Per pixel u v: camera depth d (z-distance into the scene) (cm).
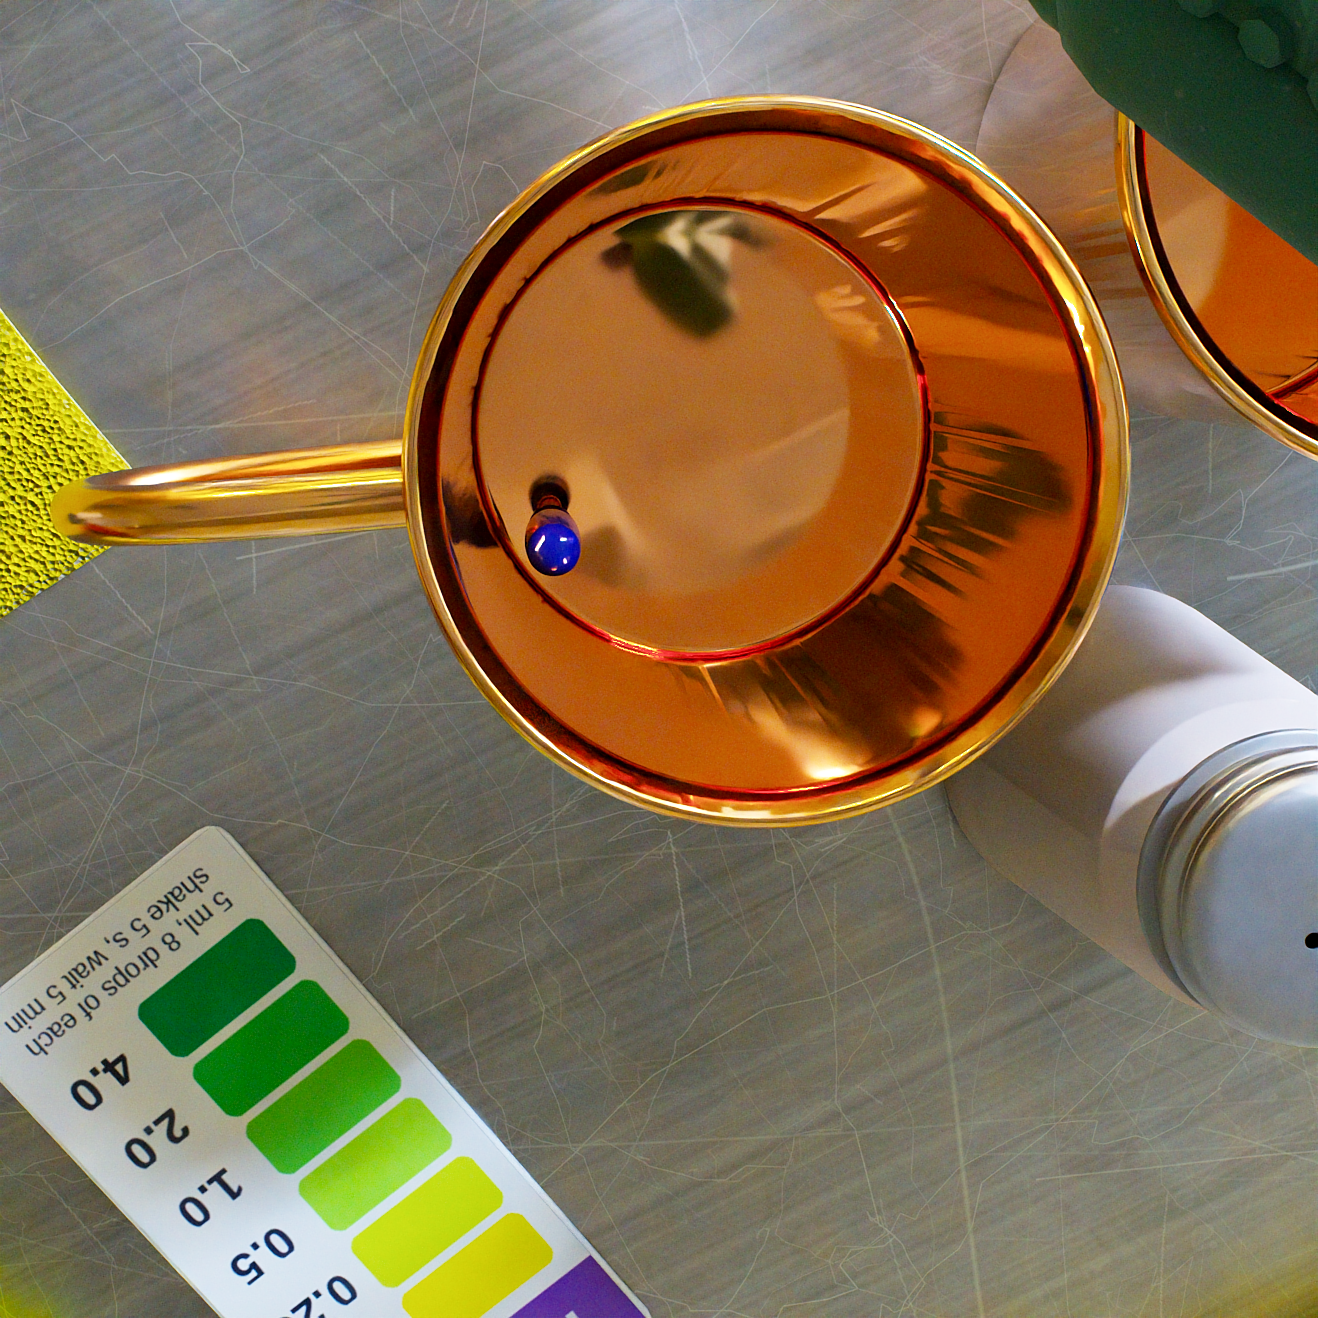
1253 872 24.3
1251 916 24.4
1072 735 29.0
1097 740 28.2
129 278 32.7
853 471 34.0
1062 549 25.2
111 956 34.5
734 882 35.2
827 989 35.7
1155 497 34.6
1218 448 34.5
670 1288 36.5
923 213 26.0
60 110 32.1
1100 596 24.3
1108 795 27.0
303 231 32.7
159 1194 35.3
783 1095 36.0
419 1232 35.8
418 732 34.3
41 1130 35.1
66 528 25.1
